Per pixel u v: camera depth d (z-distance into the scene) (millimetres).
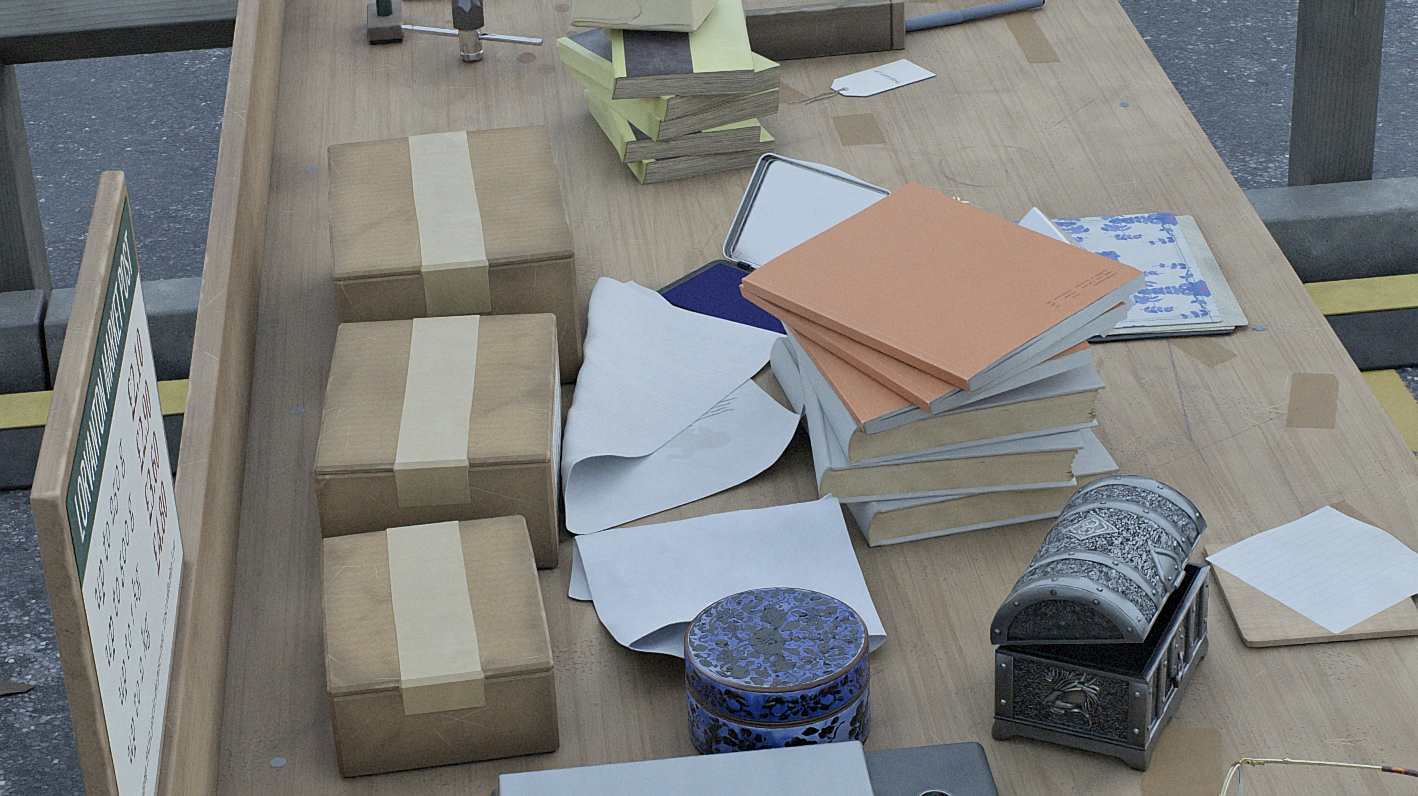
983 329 1653
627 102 2183
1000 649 1480
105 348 1265
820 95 2305
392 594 1551
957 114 2258
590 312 1943
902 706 1539
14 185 3703
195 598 1474
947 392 1625
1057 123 2234
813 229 1995
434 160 1974
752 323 1931
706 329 1930
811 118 2263
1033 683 1484
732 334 1920
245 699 1572
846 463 1671
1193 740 1499
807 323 1725
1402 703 1521
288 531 1731
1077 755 1493
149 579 1344
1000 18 2440
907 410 1647
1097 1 2466
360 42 2455
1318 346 1886
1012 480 1682
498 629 1516
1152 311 1928
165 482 1436
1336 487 1724
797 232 2002
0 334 3647
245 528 1736
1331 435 1780
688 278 1998
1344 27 3793
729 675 1468
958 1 2480
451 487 1646
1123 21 2422
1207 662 1564
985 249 1737
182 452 1601
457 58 2411
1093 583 1444
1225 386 1842
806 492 1746
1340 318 3627
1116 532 1487
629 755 1510
